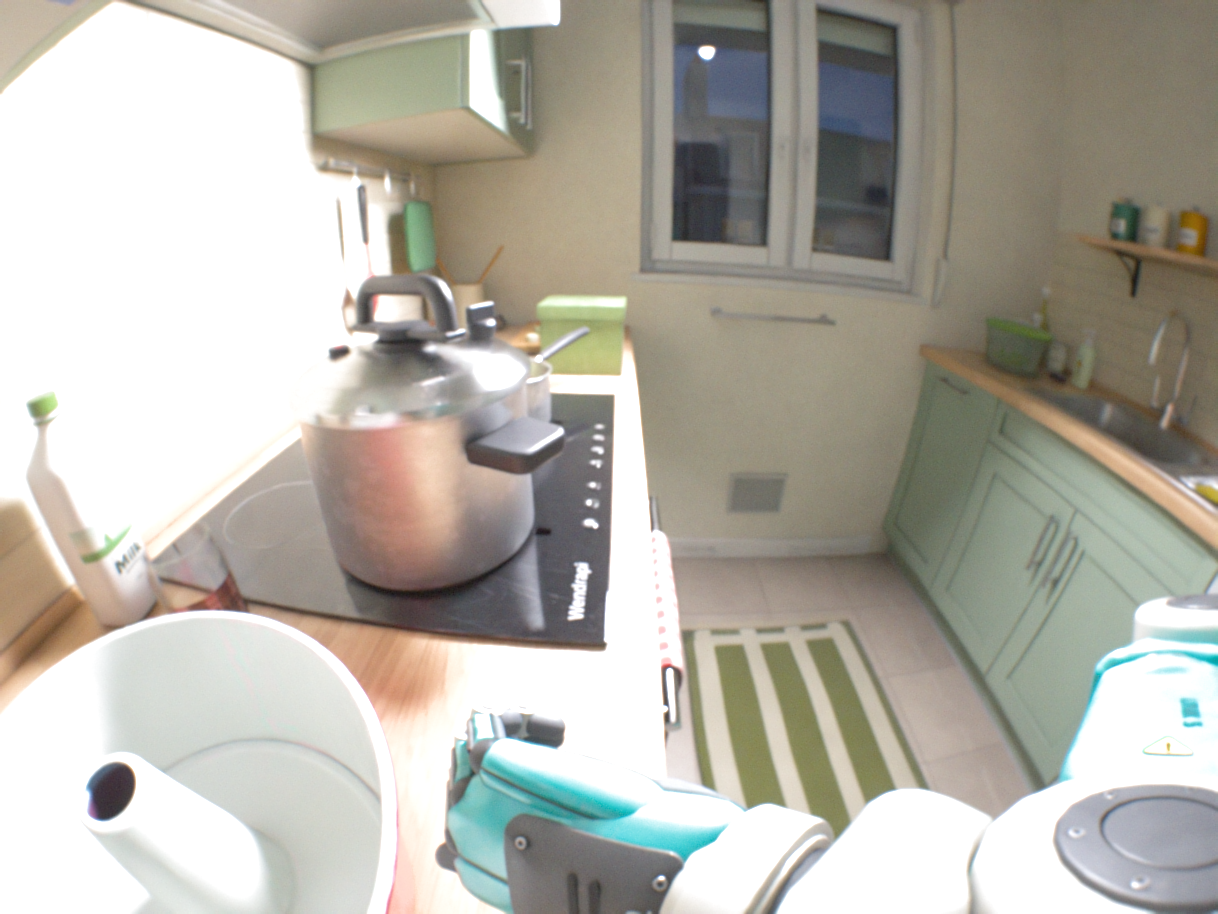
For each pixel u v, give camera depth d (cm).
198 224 49.4
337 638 35.3
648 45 119.5
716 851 6.2
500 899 8.0
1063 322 124.0
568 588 41.5
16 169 21.2
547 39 114.6
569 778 8.6
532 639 36.0
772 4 107.9
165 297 45.9
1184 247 59.2
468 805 9.0
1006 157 113.2
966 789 84.2
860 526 178.4
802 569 177.1
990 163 115.4
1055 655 78.8
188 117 42.3
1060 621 79.6
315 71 65.5
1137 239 84.1
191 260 49.4
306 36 53.0
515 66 95.1
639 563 45.5
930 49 104.3
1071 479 81.8
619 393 90.7
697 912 5.4
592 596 40.5
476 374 36.8
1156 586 52.7
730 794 97.1
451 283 139.3
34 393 28.4
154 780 12.3
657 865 6.7
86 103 26.7
